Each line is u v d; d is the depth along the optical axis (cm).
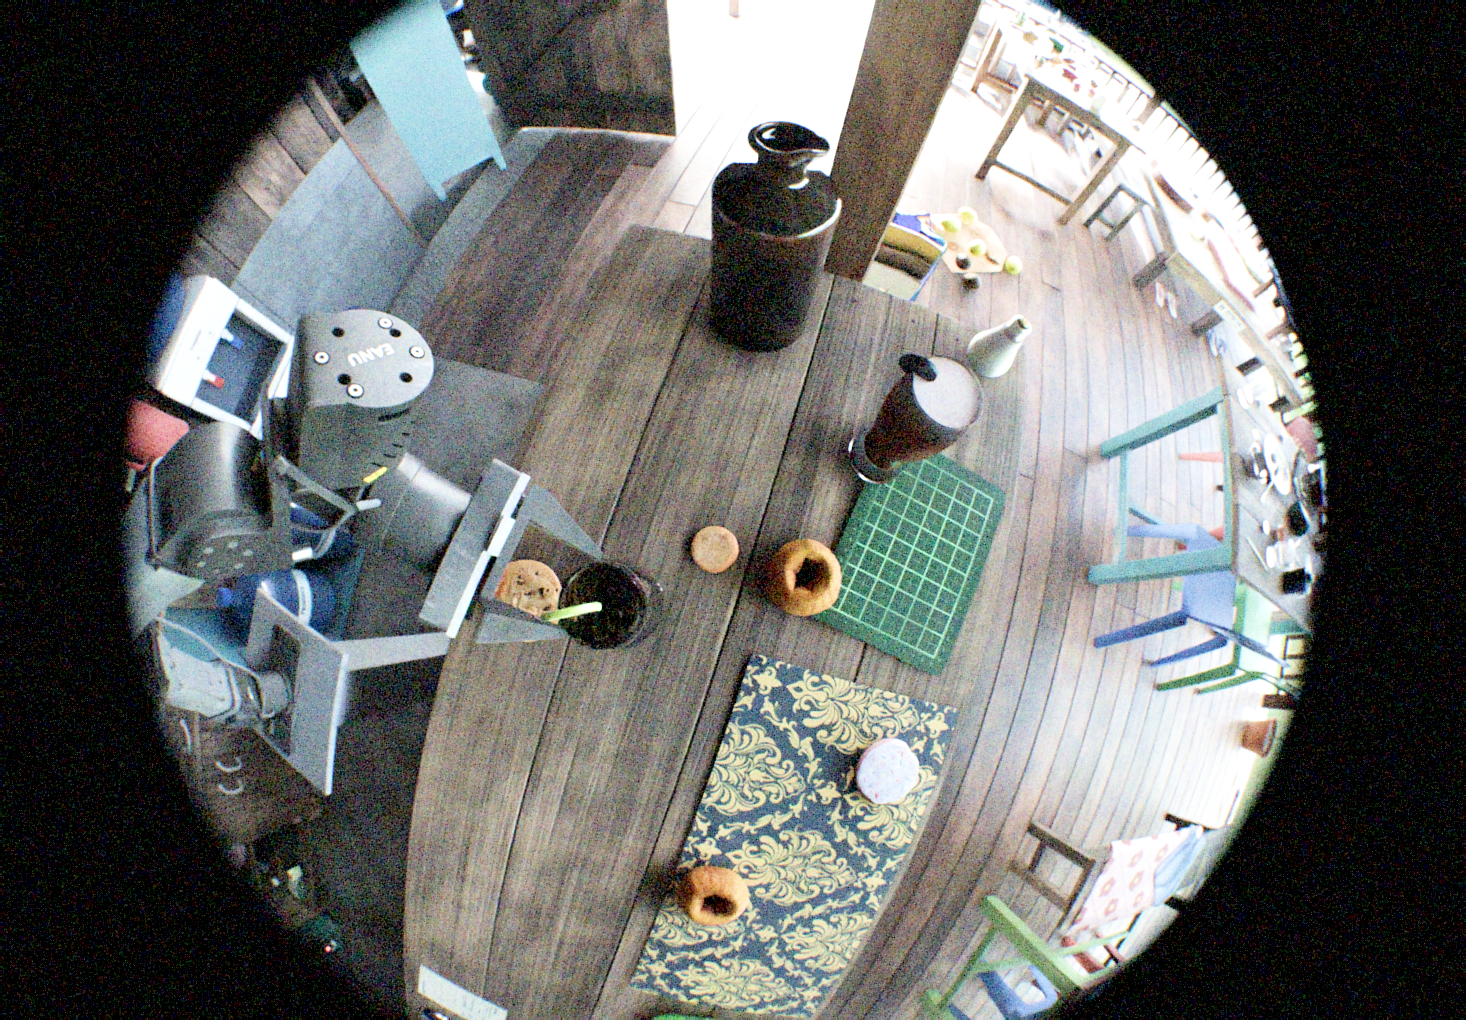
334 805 119.1
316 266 108.3
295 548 17.8
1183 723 129.6
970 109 189.1
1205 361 163.6
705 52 191.0
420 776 42.6
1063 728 131.0
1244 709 128.8
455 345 151.5
